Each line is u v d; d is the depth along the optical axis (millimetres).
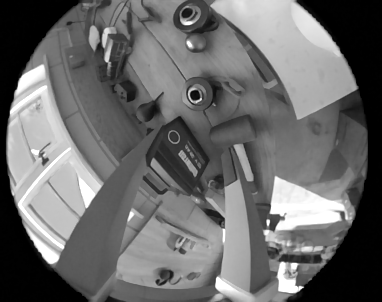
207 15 65
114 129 399
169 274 335
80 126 294
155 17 98
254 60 368
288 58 81
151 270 321
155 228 471
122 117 435
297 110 132
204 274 671
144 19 96
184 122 285
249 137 155
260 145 200
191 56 154
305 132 549
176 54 163
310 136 520
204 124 258
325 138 380
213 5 67
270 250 4045
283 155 854
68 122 242
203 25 85
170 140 235
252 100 154
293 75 96
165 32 128
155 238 446
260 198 310
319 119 376
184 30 99
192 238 546
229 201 57
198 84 172
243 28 89
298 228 1287
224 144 199
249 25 77
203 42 107
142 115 279
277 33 57
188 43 110
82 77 246
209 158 333
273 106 669
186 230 639
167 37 137
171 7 73
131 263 270
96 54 263
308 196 774
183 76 199
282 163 911
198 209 816
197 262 627
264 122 165
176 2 60
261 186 272
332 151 332
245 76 133
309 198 767
